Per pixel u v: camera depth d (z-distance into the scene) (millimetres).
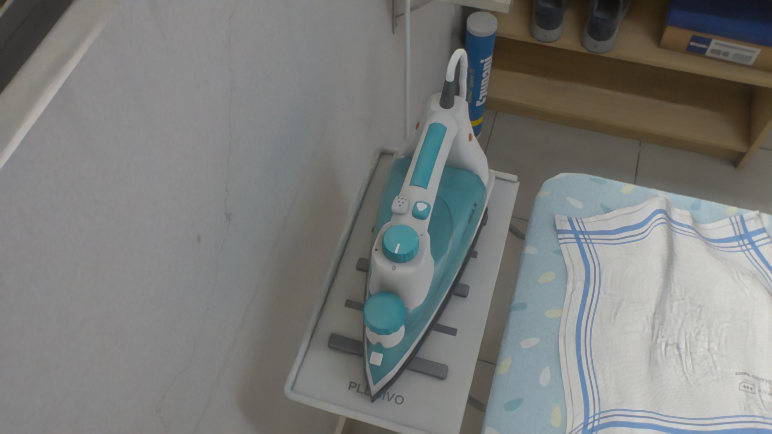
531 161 1860
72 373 419
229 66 528
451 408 634
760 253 703
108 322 446
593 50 1622
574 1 1729
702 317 668
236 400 734
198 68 482
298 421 1043
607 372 640
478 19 1582
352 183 1017
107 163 403
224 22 503
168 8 427
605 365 644
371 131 1057
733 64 1603
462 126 644
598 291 685
